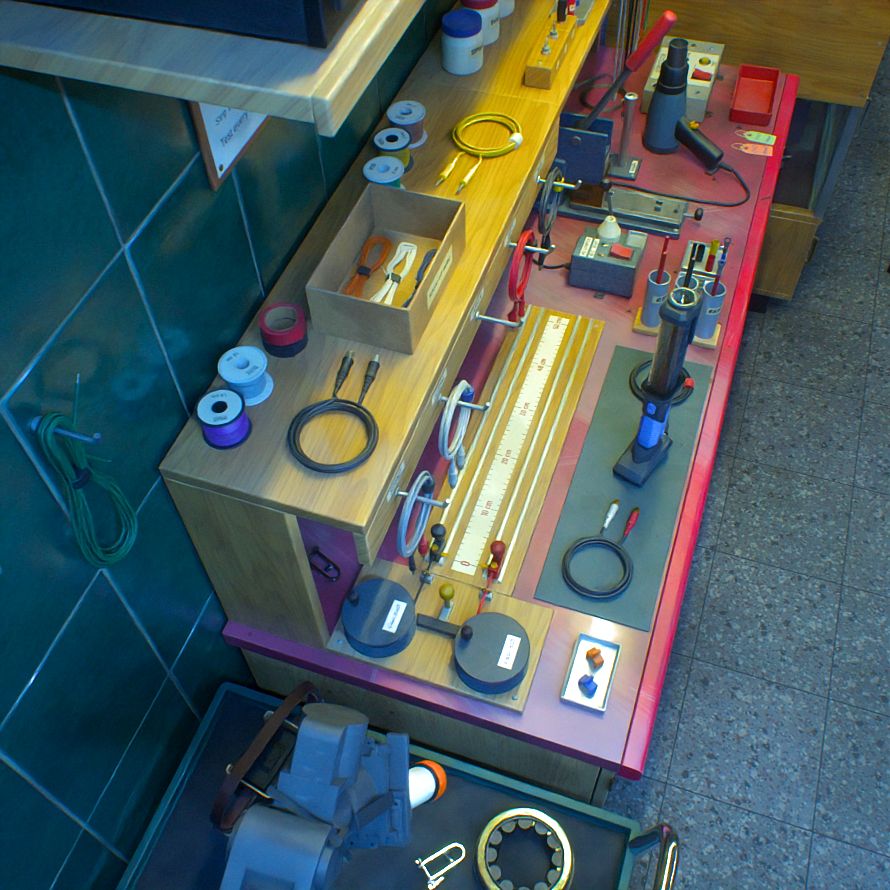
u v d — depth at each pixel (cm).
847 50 213.7
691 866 192.6
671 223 178.3
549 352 161.2
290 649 132.2
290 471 104.2
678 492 145.0
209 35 60.8
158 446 105.1
